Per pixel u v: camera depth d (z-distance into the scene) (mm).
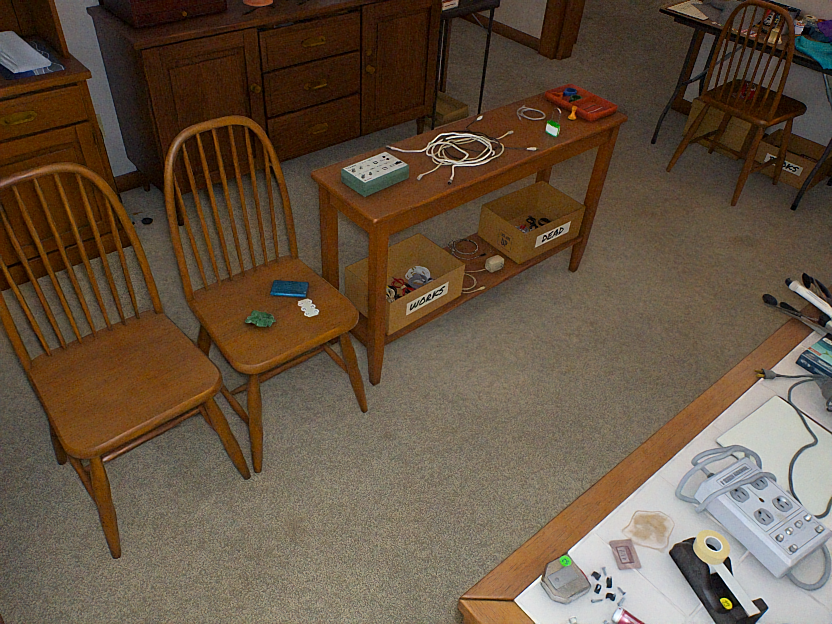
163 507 2015
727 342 2716
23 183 2514
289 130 3146
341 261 2970
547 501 2110
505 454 2235
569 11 4688
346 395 2389
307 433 2254
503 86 4507
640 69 4877
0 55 2384
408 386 2439
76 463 1912
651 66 4929
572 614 1072
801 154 3813
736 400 1444
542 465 2208
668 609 1087
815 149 3768
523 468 2197
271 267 2179
